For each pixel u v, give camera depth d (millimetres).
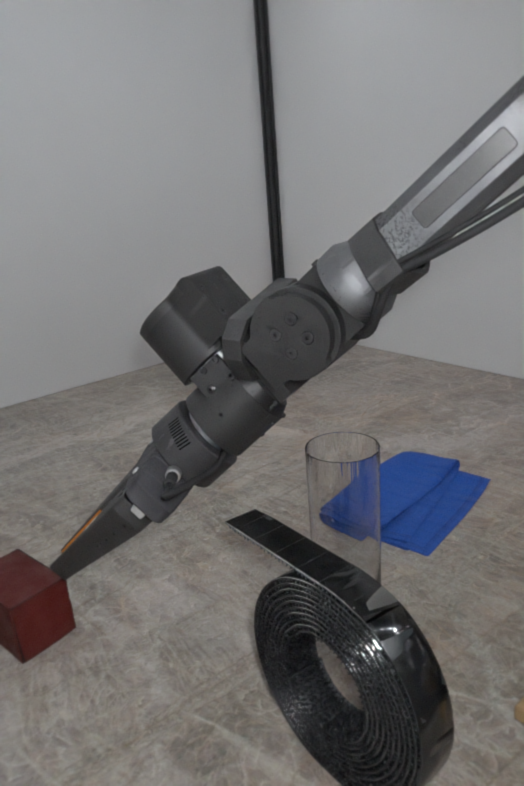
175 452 459
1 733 439
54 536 677
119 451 874
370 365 1148
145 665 489
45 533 685
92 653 506
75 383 1159
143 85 1121
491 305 1028
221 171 1258
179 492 428
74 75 1043
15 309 1063
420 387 1021
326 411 954
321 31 1141
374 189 1145
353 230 1208
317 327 393
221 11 1185
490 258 1007
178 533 664
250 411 448
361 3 1063
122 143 1119
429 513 658
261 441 869
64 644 518
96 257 1133
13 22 970
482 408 919
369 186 1152
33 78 1005
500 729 411
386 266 363
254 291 1375
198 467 461
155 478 451
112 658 499
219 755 409
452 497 685
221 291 454
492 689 442
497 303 1019
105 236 1135
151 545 646
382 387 1034
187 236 1241
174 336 452
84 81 1055
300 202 1297
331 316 396
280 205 1344
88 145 1082
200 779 394
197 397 463
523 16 873
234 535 652
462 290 1062
